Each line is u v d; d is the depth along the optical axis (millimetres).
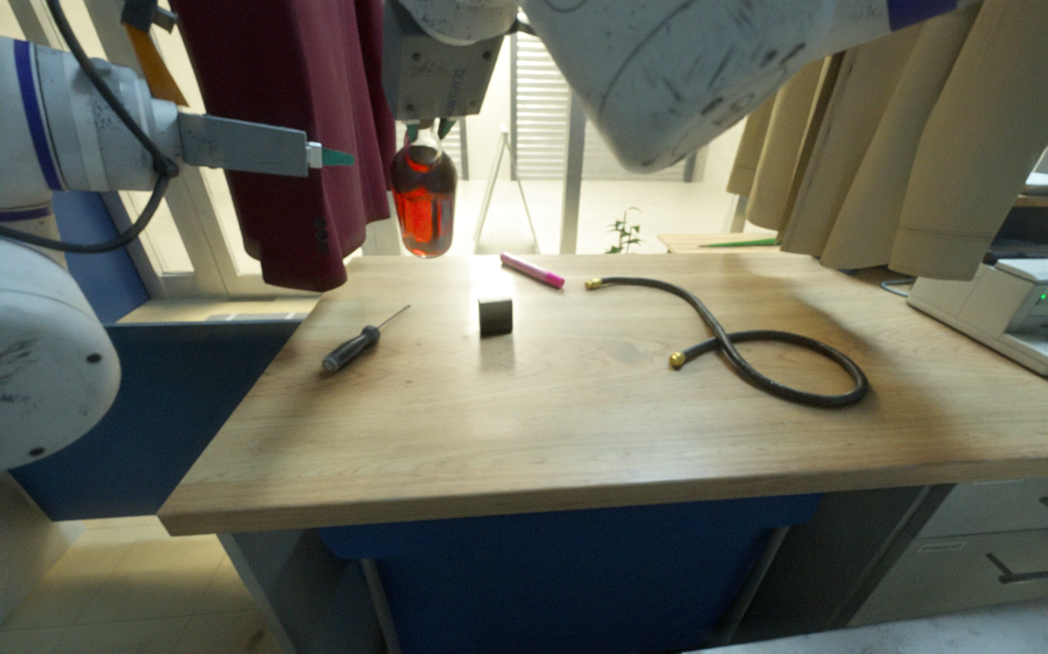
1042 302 667
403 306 793
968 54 531
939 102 571
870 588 693
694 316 789
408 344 681
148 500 1256
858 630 507
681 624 895
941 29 559
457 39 307
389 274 919
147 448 1158
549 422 534
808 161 836
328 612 772
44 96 280
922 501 606
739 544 739
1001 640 501
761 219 939
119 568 1270
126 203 2460
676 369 641
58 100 284
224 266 2685
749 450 502
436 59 329
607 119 186
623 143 185
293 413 536
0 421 215
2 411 214
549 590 763
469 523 587
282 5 408
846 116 703
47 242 289
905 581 682
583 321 762
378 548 595
